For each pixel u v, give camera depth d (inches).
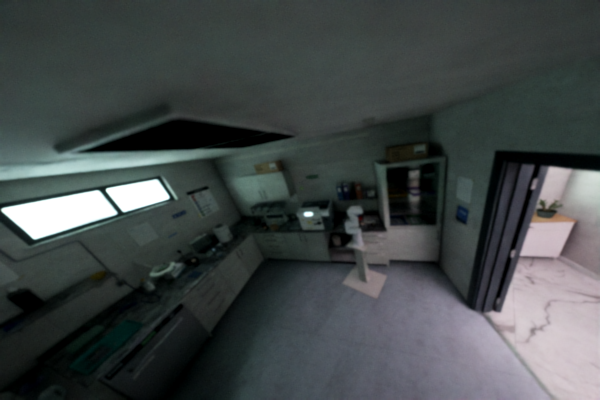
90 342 50.56
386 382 50.68
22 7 5.81
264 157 106.82
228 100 17.47
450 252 76.53
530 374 47.28
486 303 62.10
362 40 11.18
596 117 26.11
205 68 11.20
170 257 82.78
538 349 51.98
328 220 89.09
